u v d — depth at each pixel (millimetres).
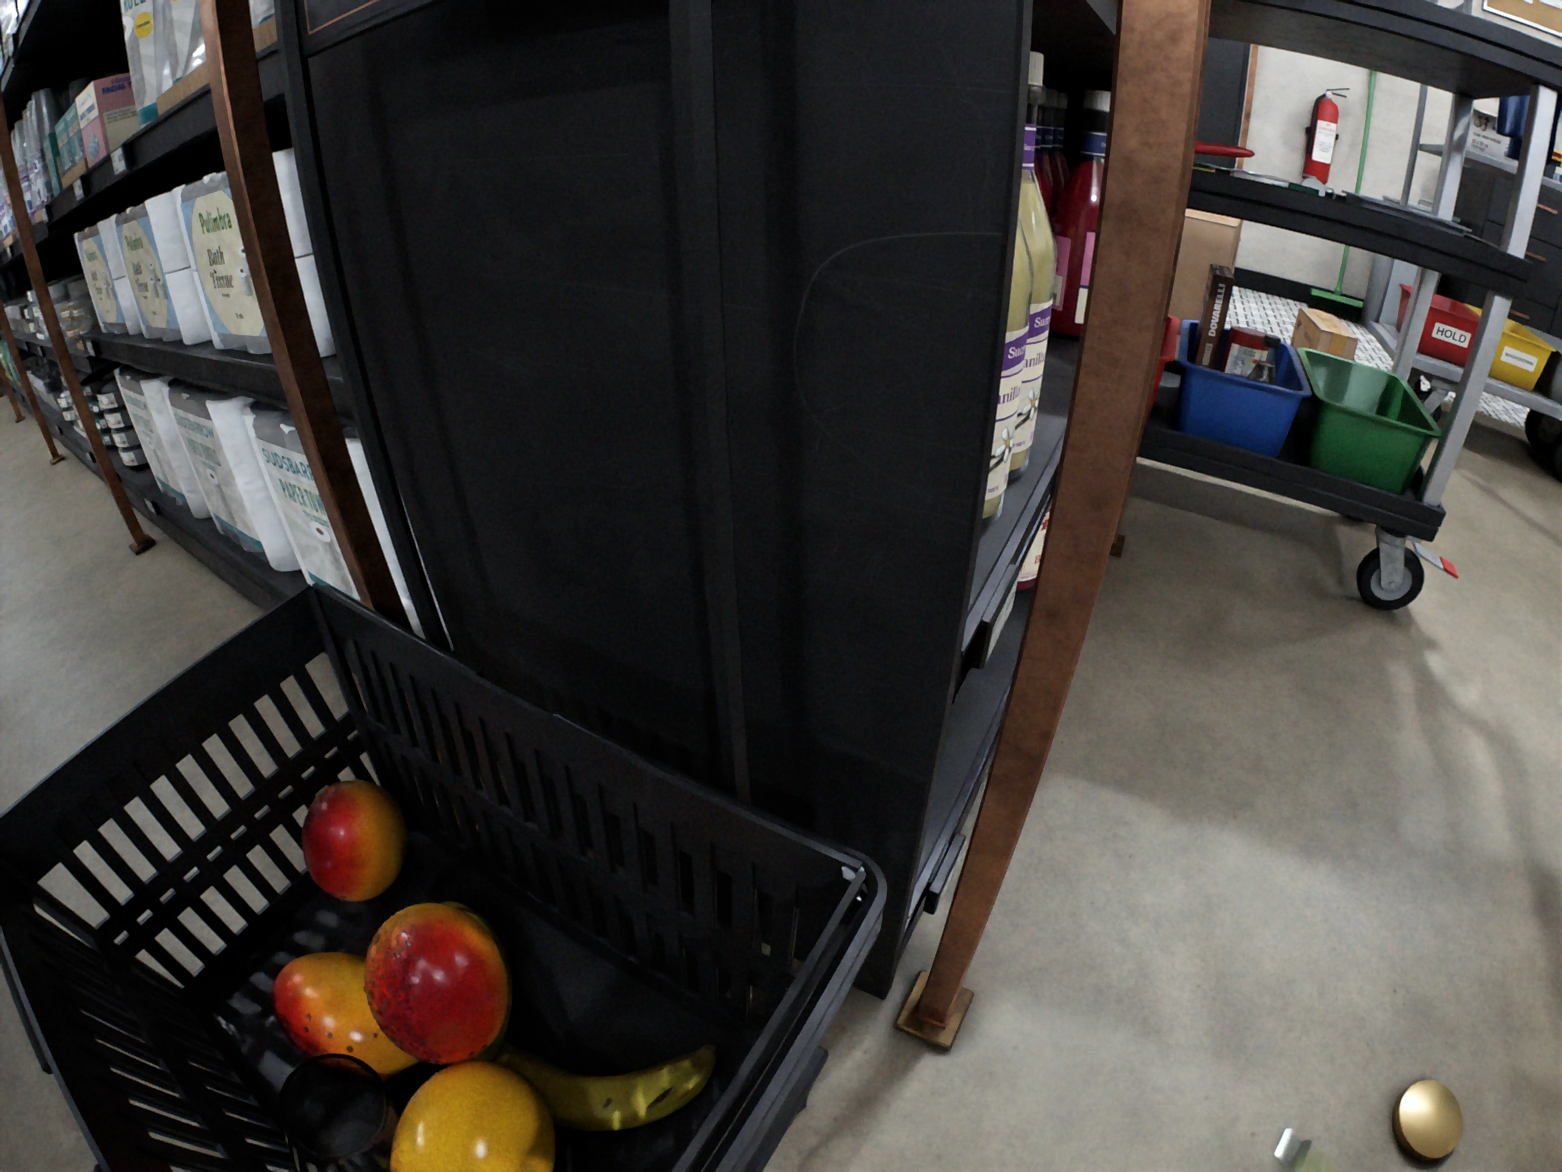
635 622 479
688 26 196
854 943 297
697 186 227
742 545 392
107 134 654
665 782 365
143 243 692
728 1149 225
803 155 260
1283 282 3043
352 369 398
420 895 540
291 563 957
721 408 278
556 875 481
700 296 250
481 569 551
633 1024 463
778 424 338
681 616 451
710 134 220
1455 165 869
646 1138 397
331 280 365
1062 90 871
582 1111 381
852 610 377
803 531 365
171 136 506
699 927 411
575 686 570
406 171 366
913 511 326
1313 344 1841
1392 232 748
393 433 518
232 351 686
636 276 331
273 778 494
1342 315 2811
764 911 623
